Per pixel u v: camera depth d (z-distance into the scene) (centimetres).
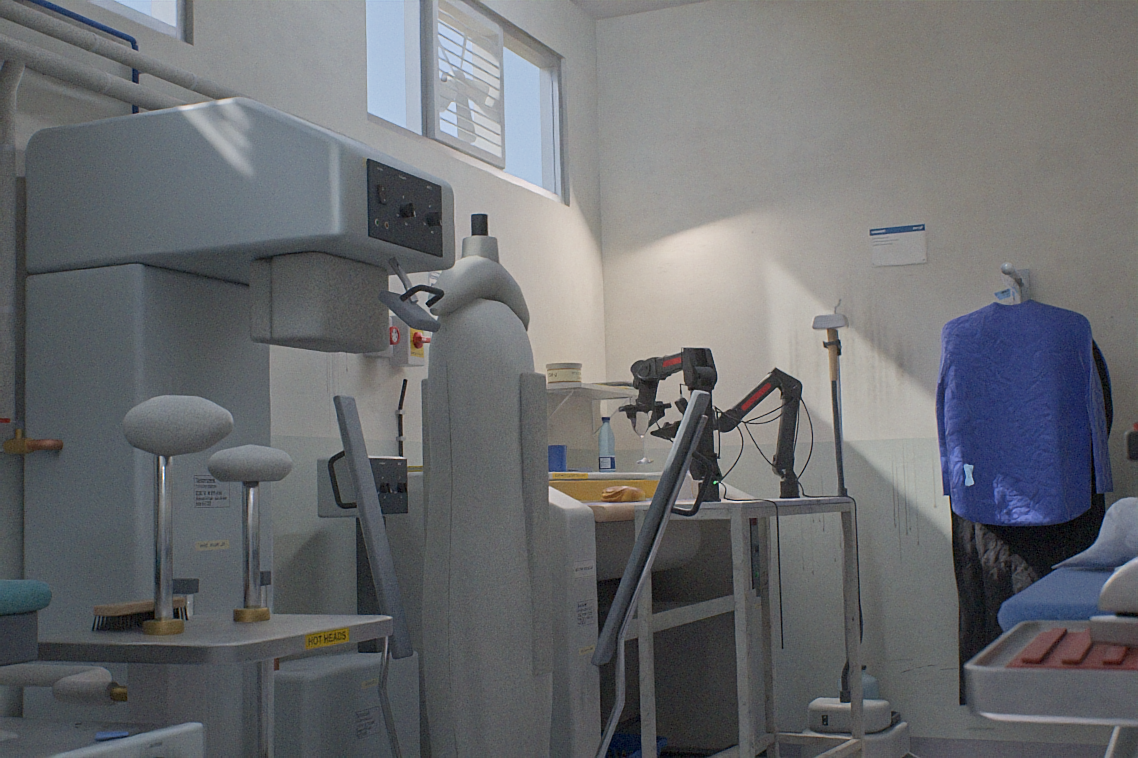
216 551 296.4
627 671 552.2
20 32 300.7
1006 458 487.8
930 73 542.4
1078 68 521.0
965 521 506.6
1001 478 487.5
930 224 538.7
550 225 545.2
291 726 335.3
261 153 269.7
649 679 406.3
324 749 340.3
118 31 325.2
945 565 528.5
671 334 577.3
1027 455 484.7
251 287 278.4
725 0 577.3
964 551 506.3
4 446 284.4
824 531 547.3
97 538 279.4
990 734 518.3
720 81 575.9
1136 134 511.6
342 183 262.5
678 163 580.9
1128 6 515.5
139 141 281.6
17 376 294.3
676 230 579.4
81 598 280.0
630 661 552.0
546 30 552.4
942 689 526.0
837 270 551.8
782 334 558.9
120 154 283.3
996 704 89.1
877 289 545.1
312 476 389.6
